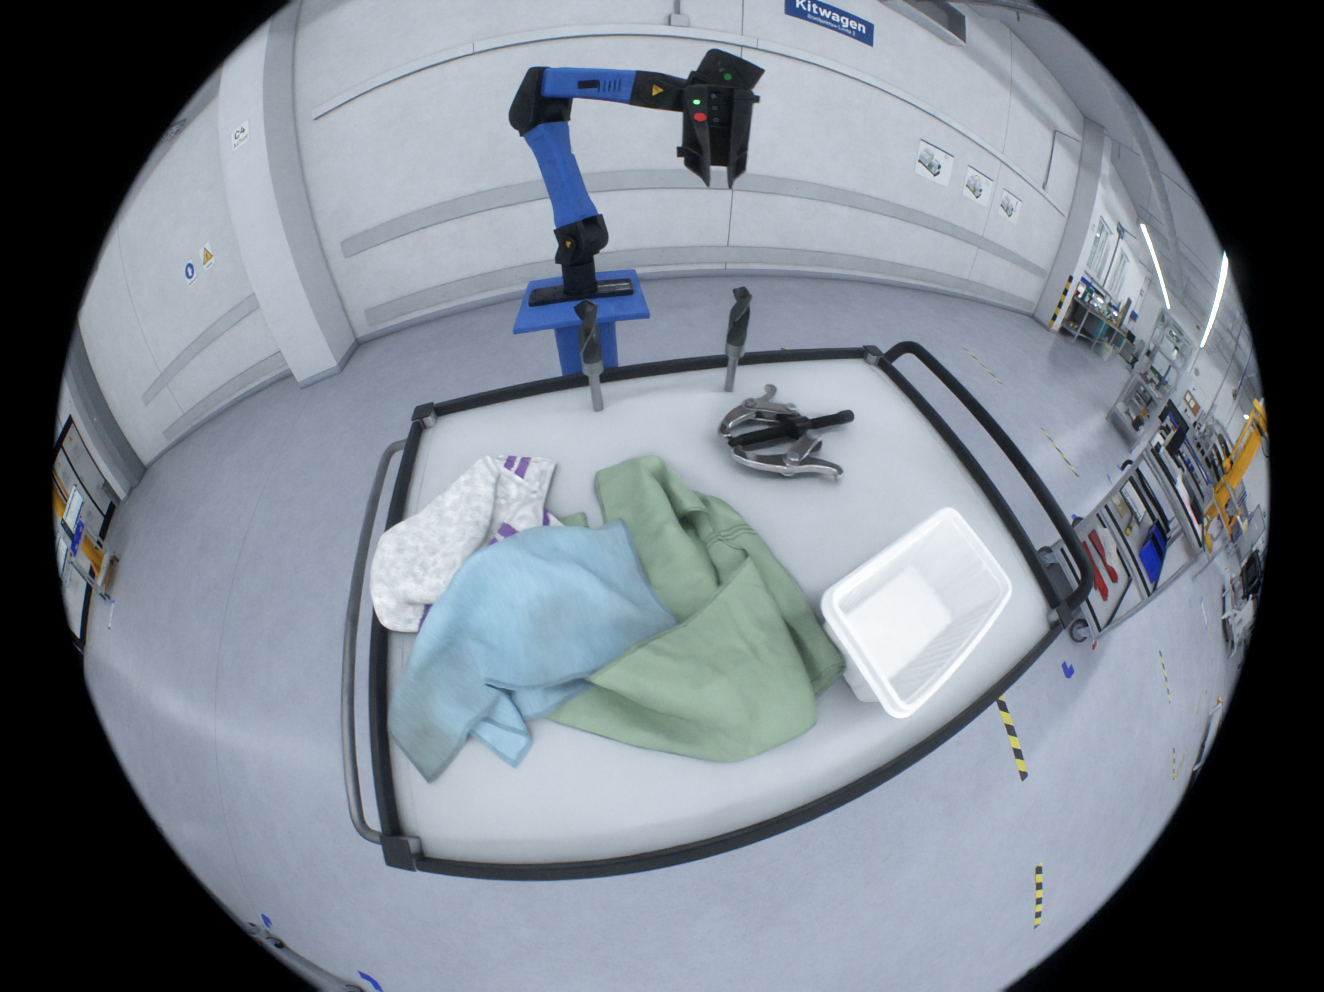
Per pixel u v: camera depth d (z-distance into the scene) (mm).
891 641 291
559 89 339
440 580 280
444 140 1583
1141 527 730
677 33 1267
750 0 1009
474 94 1377
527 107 364
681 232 2678
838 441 453
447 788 207
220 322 1552
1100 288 3518
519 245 2439
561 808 210
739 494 399
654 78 286
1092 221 1915
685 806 215
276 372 2287
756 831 188
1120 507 806
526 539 314
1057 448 1828
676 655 255
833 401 505
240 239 1028
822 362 570
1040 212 2425
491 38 1033
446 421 473
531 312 619
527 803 210
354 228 1788
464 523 328
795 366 557
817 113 1891
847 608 302
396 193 1745
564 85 332
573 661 251
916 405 510
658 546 326
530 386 489
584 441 446
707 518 343
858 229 2834
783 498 396
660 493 347
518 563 289
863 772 220
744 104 239
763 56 1471
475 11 774
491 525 352
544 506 386
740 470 420
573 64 1397
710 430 459
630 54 1407
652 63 1493
